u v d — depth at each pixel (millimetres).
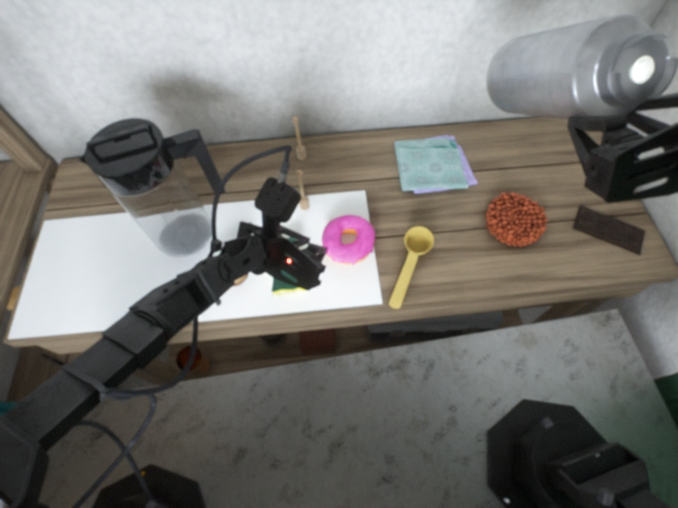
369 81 801
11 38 648
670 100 324
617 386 683
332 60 751
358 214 792
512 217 752
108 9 627
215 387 698
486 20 708
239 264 470
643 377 689
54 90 744
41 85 732
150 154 551
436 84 823
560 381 690
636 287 761
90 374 337
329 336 1171
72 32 653
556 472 520
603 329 733
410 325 1137
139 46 688
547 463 555
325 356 1271
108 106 790
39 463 283
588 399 674
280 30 690
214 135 886
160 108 808
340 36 710
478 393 684
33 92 742
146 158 548
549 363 705
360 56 750
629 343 719
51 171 878
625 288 760
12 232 779
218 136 890
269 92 801
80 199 828
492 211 746
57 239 779
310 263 524
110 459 644
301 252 529
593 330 732
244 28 680
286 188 492
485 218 784
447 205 801
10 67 693
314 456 642
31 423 297
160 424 670
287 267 549
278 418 671
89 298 716
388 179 836
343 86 806
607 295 786
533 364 705
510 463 622
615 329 732
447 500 608
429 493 613
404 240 723
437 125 926
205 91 784
